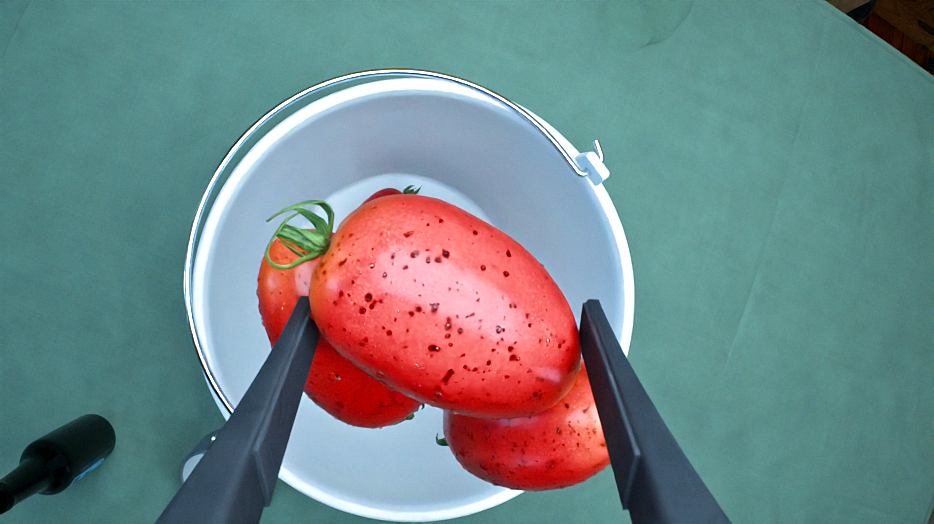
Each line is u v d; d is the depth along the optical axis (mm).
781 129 799
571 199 505
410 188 715
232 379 447
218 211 415
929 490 848
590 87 755
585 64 754
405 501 453
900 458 836
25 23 645
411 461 539
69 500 655
